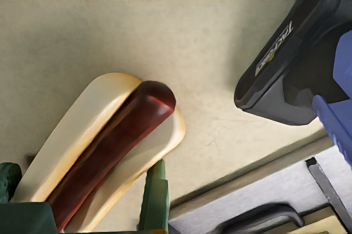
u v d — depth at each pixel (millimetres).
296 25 158
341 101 125
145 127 170
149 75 203
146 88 159
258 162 256
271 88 178
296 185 254
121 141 180
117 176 205
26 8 174
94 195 215
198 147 243
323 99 135
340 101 126
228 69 203
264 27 188
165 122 177
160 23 183
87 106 166
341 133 119
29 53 190
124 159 199
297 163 240
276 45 172
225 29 187
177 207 280
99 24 182
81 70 199
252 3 179
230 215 274
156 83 162
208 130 233
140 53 194
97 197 214
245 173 263
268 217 262
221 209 268
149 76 204
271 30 189
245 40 192
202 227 282
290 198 264
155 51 193
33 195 200
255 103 189
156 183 194
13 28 181
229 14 182
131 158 195
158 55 195
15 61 193
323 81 139
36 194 200
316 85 143
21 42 186
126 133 175
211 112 223
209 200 264
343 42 136
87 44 188
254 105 190
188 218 273
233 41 192
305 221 273
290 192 259
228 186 262
